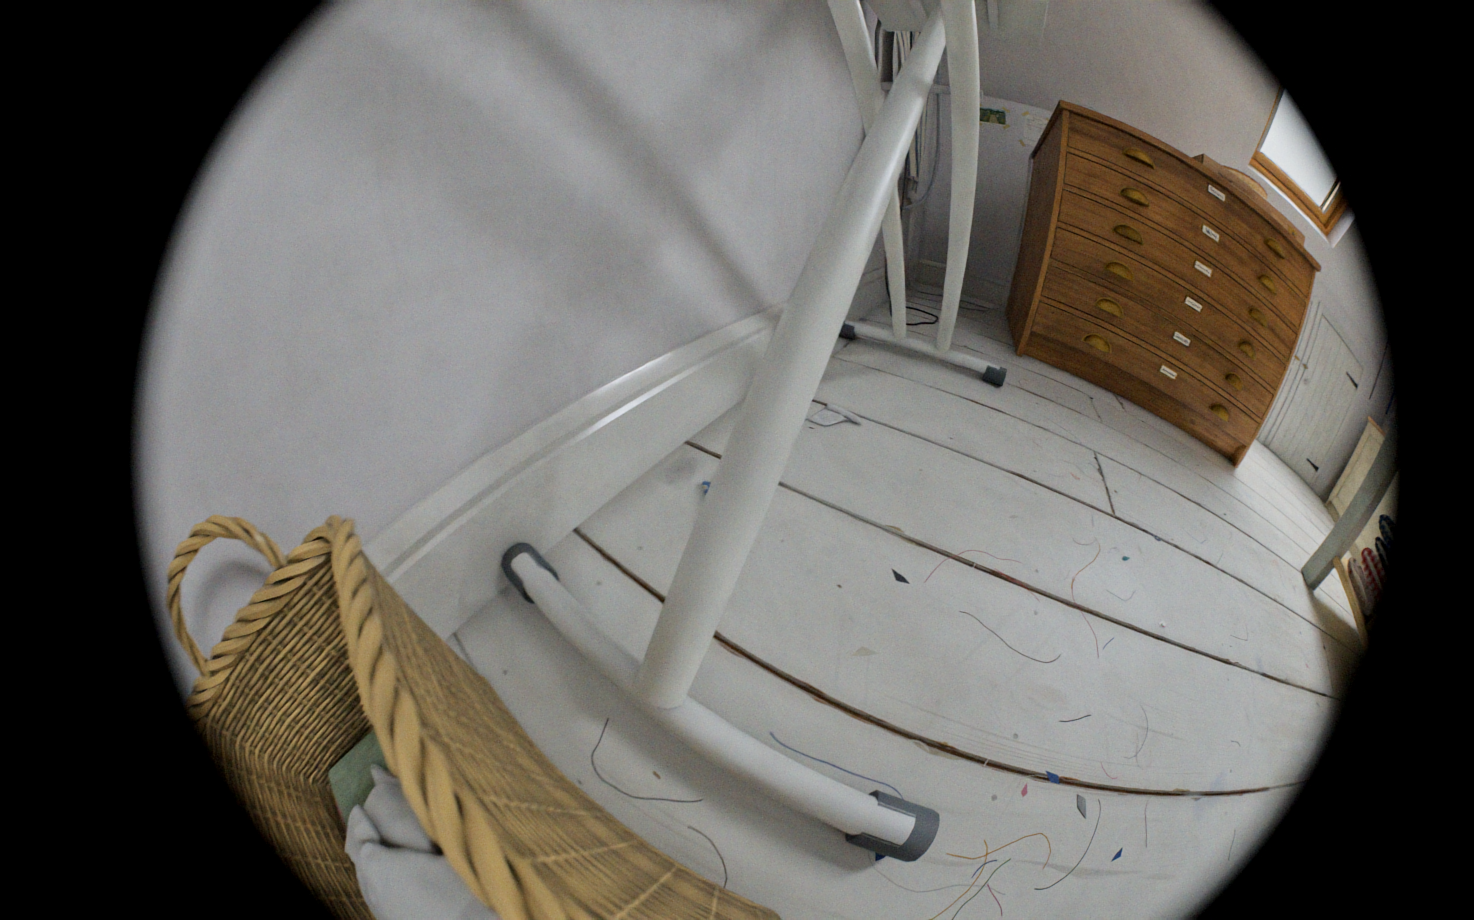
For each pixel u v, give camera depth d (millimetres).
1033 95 725
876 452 478
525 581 256
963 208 331
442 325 184
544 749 176
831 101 462
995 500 403
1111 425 581
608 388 351
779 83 344
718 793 171
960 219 351
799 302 186
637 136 245
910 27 370
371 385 146
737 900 97
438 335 184
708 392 495
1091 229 536
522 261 222
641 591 305
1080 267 612
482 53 85
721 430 512
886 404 584
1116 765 123
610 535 355
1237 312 310
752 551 348
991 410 588
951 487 423
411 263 142
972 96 183
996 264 1374
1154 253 443
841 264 183
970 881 92
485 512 253
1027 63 588
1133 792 93
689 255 382
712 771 185
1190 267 379
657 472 437
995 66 696
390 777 66
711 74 258
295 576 70
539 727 190
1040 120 808
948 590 306
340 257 90
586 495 361
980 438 513
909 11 306
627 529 363
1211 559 260
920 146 840
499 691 205
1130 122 492
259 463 65
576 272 271
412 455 191
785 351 184
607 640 225
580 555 331
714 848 136
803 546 354
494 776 78
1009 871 88
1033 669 227
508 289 222
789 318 186
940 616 285
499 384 248
